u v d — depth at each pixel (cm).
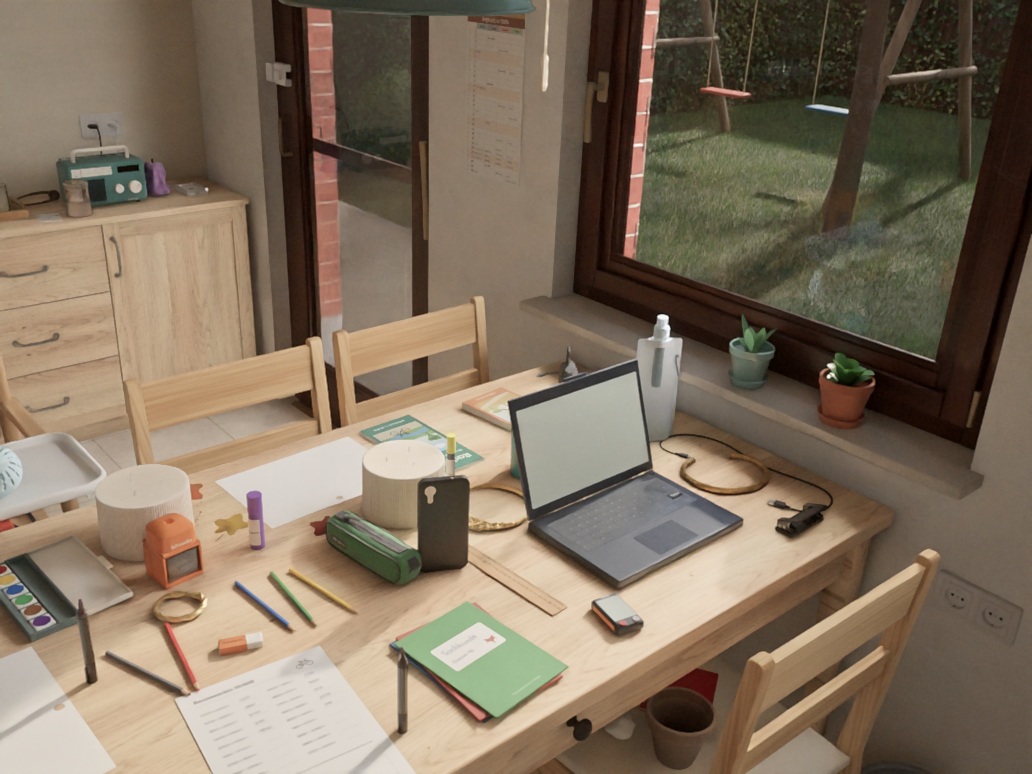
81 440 358.1
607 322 239.0
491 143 256.8
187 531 157.3
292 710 134.6
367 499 177.1
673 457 204.3
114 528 162.5
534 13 234.5
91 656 136.5
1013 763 186.1
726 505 187.7
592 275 247.7
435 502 159.2
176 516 159.3
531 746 142.4
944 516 184.5
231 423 375.2
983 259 172.7
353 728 132.0
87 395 350.5
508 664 142.9
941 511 184.7
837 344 200.9
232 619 151.8
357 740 130.1
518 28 239.0
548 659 144.2
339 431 209.4
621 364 189.0
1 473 174.0
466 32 254.7
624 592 161.6
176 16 366.8
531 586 161.6
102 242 336.0
